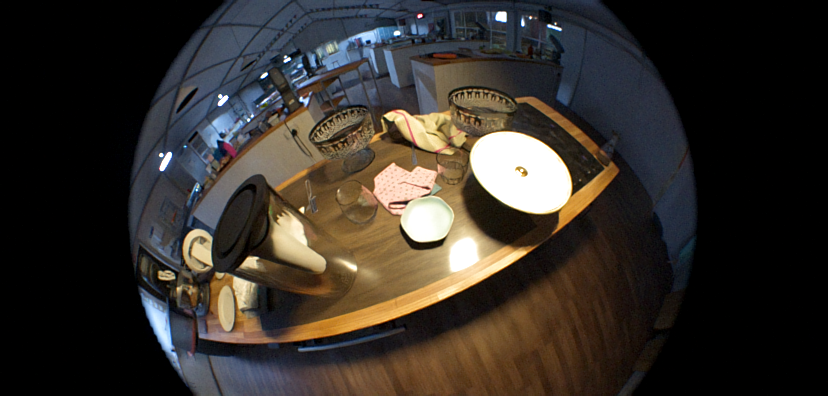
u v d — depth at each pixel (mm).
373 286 365
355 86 3841
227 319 331
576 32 771
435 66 1259
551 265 1071
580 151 457
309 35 4977
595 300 796
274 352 977
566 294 923
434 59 1293
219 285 419
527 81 1586
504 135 389
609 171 392
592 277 903
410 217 422
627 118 936
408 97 2759
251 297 328
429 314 1088
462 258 365
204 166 2116
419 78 1672
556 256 1093
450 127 537
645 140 719
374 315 332
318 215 494
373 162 567
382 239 420
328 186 549
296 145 1431
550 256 1107
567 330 775
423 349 964
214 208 1307
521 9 1273
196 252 311
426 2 2833
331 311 345
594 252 996
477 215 410
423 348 968
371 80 3874
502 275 1130
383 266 385
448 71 1333
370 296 354
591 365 486
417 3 3028
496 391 686
